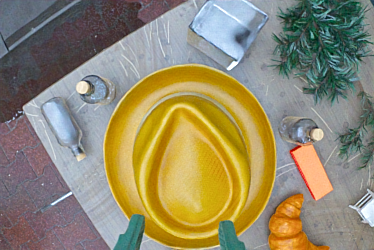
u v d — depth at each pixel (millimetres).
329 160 432
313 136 326
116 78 417
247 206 428
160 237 420
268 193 416
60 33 1235
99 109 420
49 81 1251
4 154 1268
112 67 416
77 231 1302
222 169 331
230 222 223
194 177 319
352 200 438
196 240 425
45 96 416
